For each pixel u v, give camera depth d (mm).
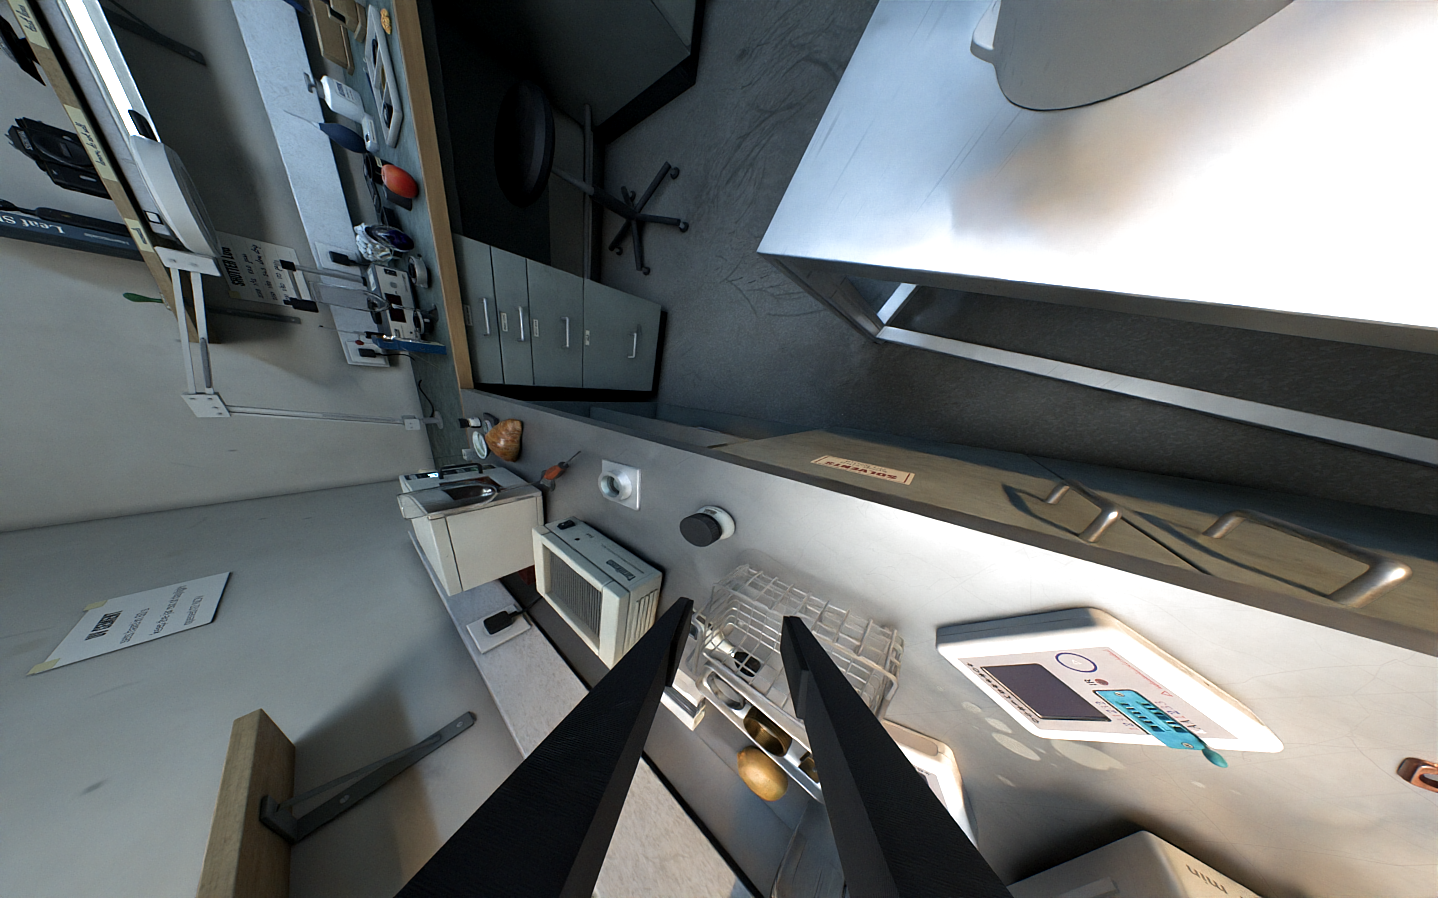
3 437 713
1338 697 121
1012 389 716
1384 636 116
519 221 1190
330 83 734
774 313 1033
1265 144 168
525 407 568
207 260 575
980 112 229
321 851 318
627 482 390
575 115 1186
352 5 610
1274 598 136
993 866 221
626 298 1089
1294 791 132
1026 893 193
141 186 611
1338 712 121
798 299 974
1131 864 154
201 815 335
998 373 725
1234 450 554
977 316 725
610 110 1150
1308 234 167
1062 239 219
